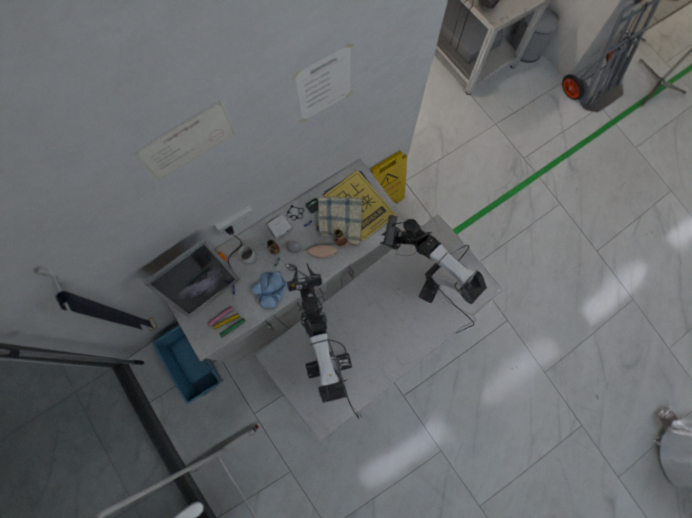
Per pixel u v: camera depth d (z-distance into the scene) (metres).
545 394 2.885
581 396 2.876
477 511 2.702
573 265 3.107
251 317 2.235
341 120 1.980
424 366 2.944
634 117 3.413
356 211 2.358
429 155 3.326
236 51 1.267
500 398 2.884
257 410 2.878
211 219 2.046
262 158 1.863
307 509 2.717
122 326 2.458
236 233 2.335
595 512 2.682
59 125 1.100
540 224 3.186
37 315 1.804
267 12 1.207
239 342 2.404
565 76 3.352
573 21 3.096
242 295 2.264
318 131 1.945
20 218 1.284
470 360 2.950
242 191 1.999
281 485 2.756
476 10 2.791
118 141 1.284
